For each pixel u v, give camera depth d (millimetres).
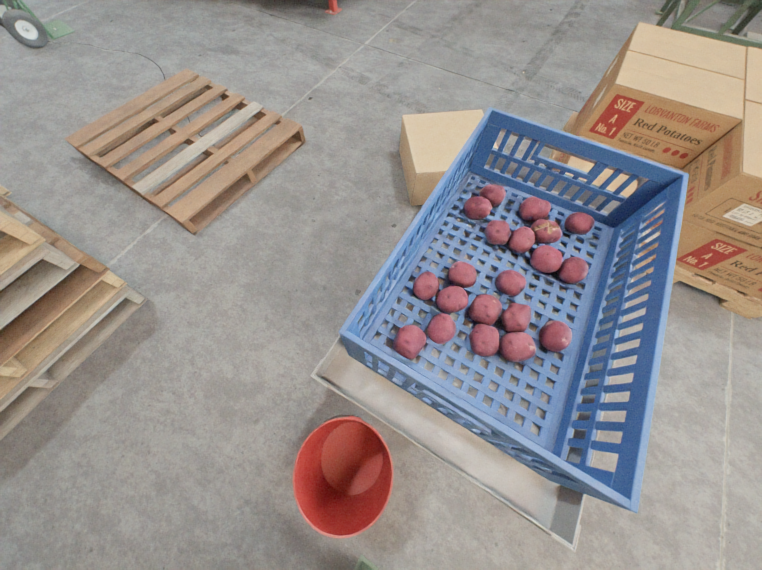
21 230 962
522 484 462
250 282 1509
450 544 1035
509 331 535
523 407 512
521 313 528
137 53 2513
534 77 2333
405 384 449
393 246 1607
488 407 500
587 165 1365
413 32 2660
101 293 1326
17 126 2077
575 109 2146
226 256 1581
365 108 2159
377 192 1785
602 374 456
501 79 2321
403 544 1035
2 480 1125
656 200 562
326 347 1355
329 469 1130
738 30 2431
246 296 1473
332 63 2432
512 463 474
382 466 1112
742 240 1166
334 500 998
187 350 1350
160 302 1459
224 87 2073
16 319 1140
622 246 610
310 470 983
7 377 1161
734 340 1366
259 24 2735
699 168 1237
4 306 1031
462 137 1625
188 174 1687
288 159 1918
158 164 1900
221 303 1456
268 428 1203
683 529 1052
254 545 1035
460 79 2323
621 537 1042
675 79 1249
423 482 1118
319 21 2758
